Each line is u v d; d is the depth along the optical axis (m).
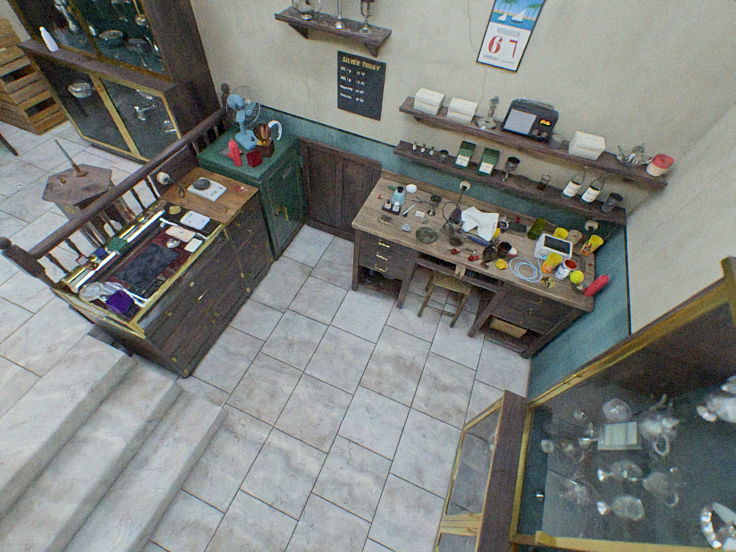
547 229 2.412
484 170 2.160
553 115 1.799
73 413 1.909
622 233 2.115
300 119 2.564
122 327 1.911
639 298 1.705
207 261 2.182
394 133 2.347
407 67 1.998
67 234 1.843
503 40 1.716
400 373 2.645
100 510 1.904
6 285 2.306
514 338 2.739
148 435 2.120
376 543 2.034
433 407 2.514
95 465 1.890
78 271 1.917
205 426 2.188
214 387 2.487
